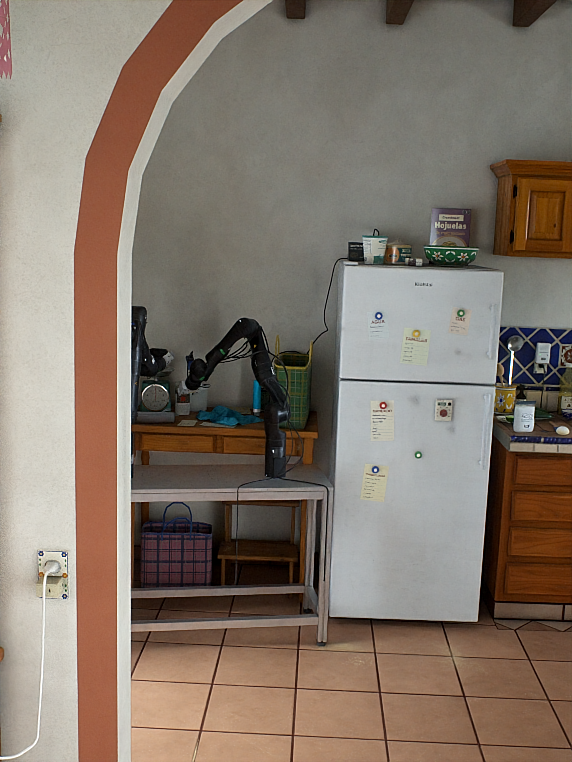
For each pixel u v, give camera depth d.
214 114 4.414
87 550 1.893
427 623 4.138
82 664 1.938
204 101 4.404
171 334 4.603
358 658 3.770
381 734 3.194
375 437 3.930
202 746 3.080
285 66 4.370
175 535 4.320
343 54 4.356
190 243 4.523
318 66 4.367
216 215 4.497
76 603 1.915
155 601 4.279
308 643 3.894
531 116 4.390
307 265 4.532
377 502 3.980
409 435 3.926
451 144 4.420
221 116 4.415
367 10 4.319
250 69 4.375
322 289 4.551
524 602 4.198
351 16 4.325
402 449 3.937
